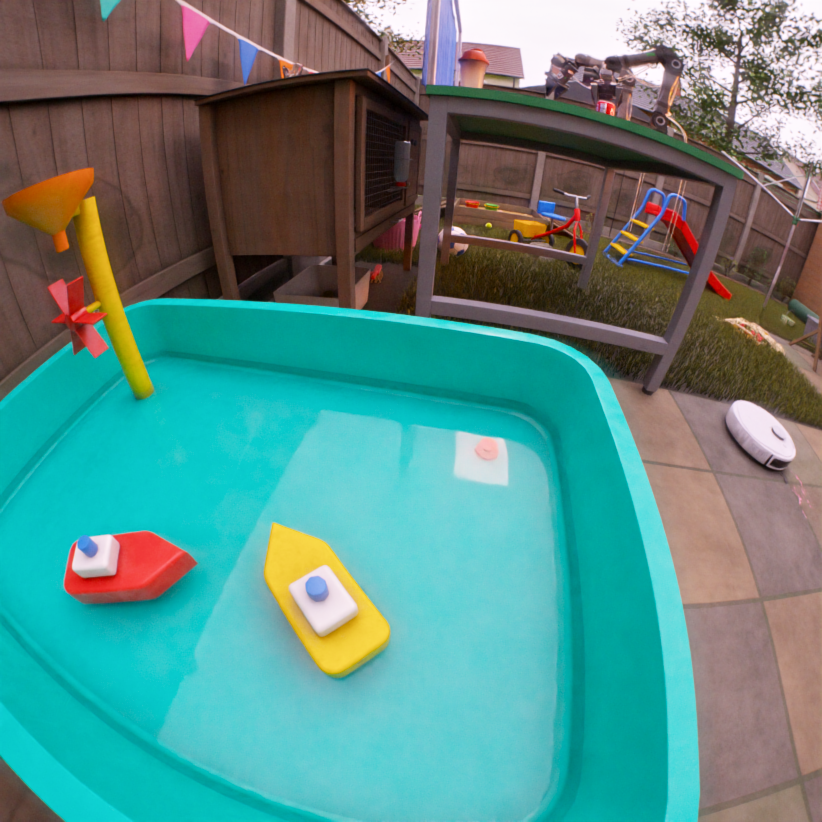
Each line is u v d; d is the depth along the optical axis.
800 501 0.740
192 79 0.672
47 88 0.290
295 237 0.977
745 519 0.713
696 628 0.508
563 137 1.104
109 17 0.314
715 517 0.728
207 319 0.450
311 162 0.820
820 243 2.665
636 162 1.161
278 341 0.450
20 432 0.278
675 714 0.106
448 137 3.730
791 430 1.048
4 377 0.454
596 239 1.766
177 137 0.763
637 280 2.402
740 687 0.377
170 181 0.818
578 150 1.444
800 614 0.455
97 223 0.268
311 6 0.985
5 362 0.451
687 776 0.077
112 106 0.487
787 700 0.312
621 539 0.219
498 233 3.197
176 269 0.955
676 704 0.111
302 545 0.247
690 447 0.942
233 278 1.097
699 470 0.865
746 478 0.834
